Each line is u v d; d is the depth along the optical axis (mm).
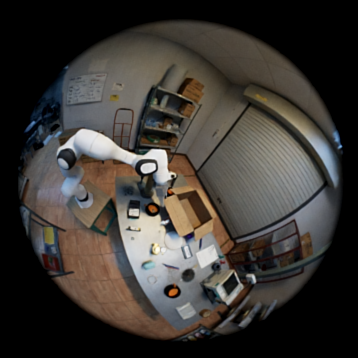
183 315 179
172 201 668
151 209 705
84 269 423
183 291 366
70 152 198
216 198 2184
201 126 2385
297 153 705
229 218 1873
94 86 597
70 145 199
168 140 2130
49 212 459
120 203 624
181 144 2707
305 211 584
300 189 697
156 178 489
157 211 665
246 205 1573
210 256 635
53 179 735
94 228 588
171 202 663
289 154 833
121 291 490
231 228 1823
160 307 222
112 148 330
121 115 1362
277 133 939
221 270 542
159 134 2143
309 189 542
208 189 2382
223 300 254
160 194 506
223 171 1998
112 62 395
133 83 944
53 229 338
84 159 1298
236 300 665
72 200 518
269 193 1190
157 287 343
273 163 1104
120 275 669
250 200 1498
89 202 595
